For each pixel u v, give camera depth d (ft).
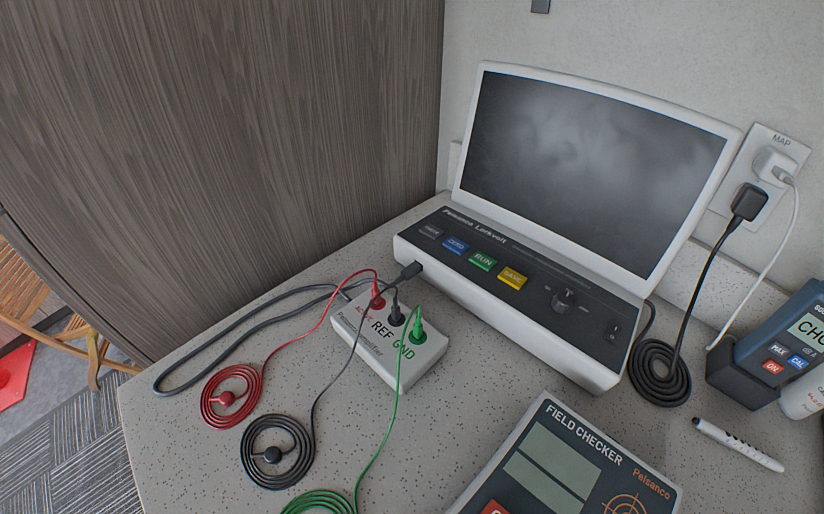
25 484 1.663
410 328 0.893
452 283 1.025
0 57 0.253
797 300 0.491
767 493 0.428
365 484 0.617
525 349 0.931
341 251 1.317
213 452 0.633
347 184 1.349
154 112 0.622
